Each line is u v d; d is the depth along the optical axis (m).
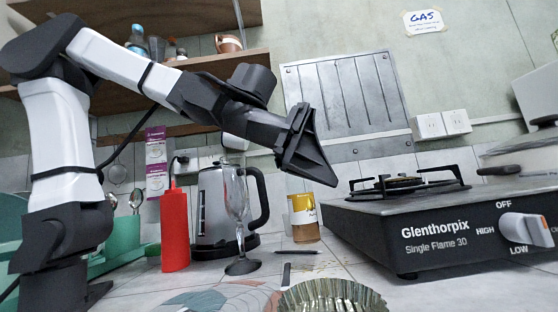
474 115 0.698
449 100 0.711
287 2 0.810
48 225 0.243
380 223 0.236
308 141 0.295
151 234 0.651
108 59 0.308
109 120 0.742
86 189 0.288
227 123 0.305
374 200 0.354
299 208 0.454
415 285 0.222
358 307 0.194
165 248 0.397
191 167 0.653
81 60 0.304
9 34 0.616
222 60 0.539
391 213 0.228
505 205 0.233
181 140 0.718
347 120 0.704
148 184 0.630
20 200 0.430
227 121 0.303
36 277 0.241
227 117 0.299
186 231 0.425
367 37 0.768
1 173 0.707
